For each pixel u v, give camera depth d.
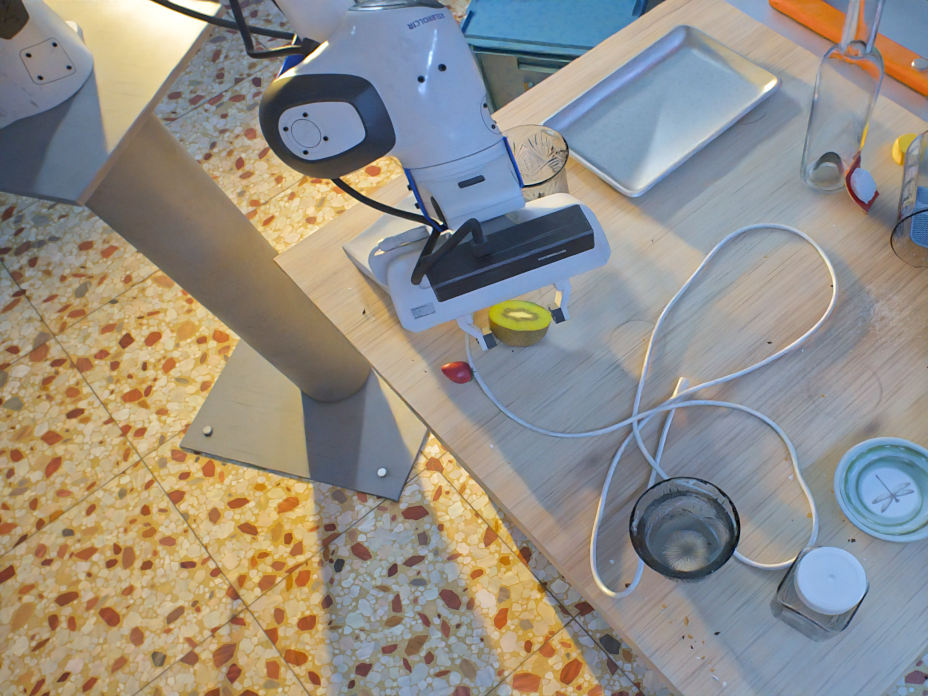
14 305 1.981
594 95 0.932
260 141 2.174
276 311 1.442
